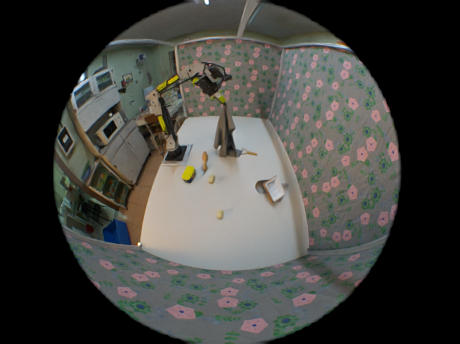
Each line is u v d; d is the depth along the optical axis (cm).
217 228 44.9
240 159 69.0
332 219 25.7
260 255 36.6
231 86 76.6
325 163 34.8
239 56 49.3
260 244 39.9
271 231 43.3
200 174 61.9
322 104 28.8
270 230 43.7
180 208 49.7
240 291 14.9
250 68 59.0
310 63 20.9
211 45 39.0
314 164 43.3
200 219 47.1
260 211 49.6
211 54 47.5
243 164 66.6
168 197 52.7
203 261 35.0
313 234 35.4
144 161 147.9
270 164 67.1
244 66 57.9
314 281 8.3
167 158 65.6
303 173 53.5
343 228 17.6
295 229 42.4
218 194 55.0
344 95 12.8
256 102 89.5
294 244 37.7
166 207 49.3
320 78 21.4
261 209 50.2
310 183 46.3
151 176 144.0
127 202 113.6
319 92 27.3
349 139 18.3
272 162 68.2
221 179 60.2
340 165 25.0
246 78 68.4
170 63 130.7
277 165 66.8
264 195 54.7
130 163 112.2
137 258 20.4
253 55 46.8
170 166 65.2
